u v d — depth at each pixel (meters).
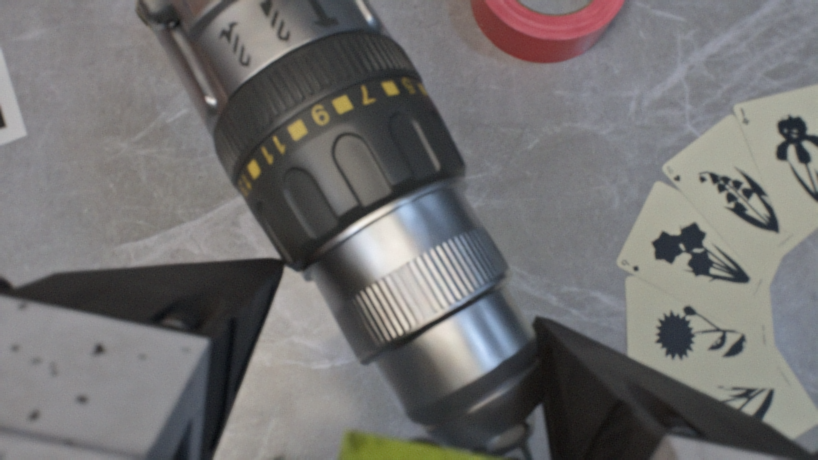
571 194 0.348
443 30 0.371
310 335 0.330
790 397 0.322
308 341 0.329
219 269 0.117
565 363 0.121
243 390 0.324
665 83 0.363
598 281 0.336
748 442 0.089
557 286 0.336
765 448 0.089
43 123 0.358
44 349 0.068
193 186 0.349
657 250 0.339
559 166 0.351
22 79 0.364
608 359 0.120
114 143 0.355
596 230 0.343
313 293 0.335
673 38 0.370
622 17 0.373
